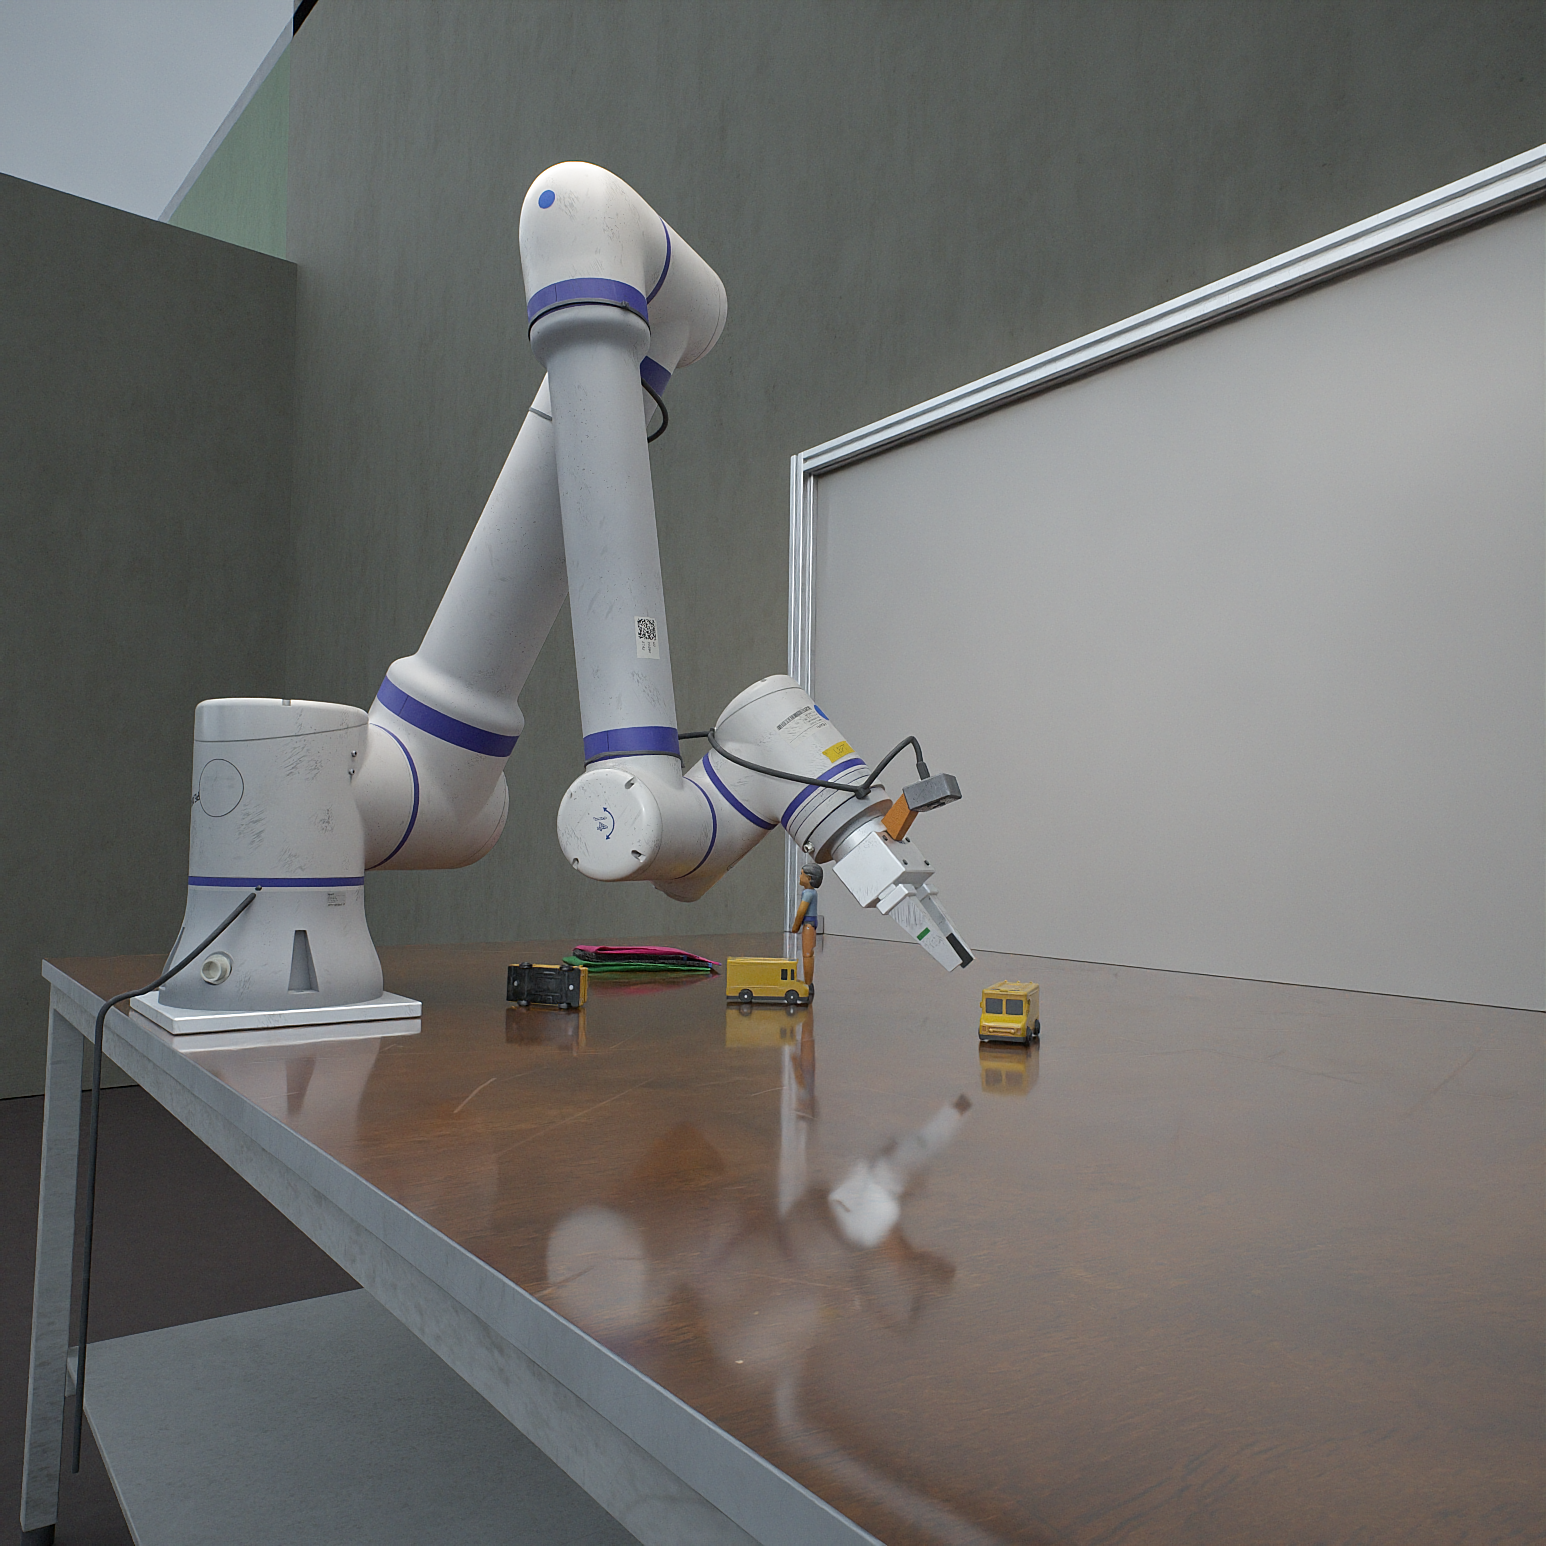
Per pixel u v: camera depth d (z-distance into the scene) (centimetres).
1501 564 145.1
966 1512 32.3
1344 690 159.6
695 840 113.9
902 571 229.3
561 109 349.4
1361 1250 54.2
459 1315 55.0
